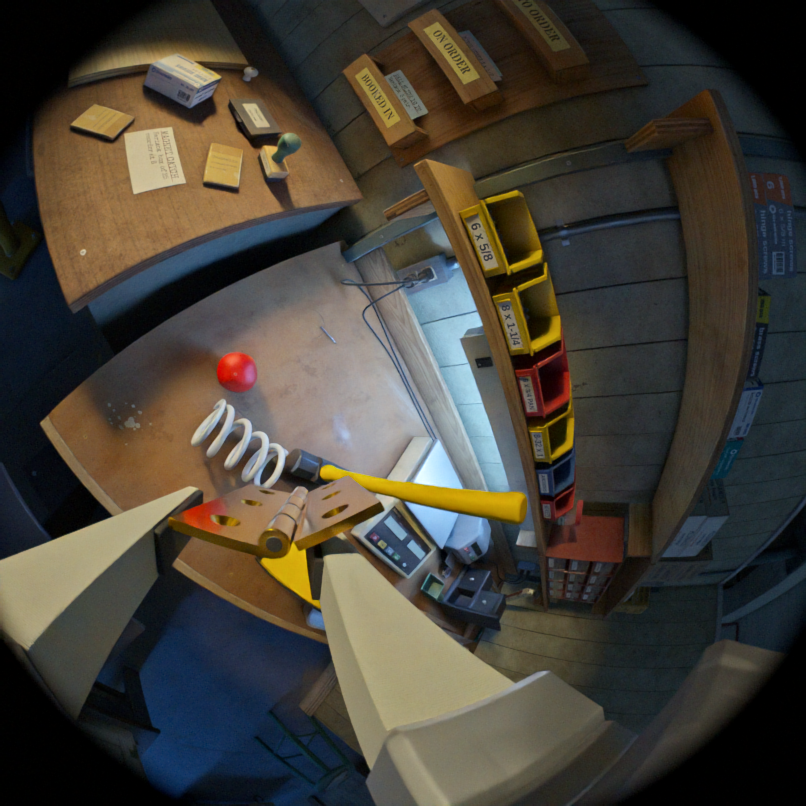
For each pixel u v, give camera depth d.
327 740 0.740
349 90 0.340
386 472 0.642
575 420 0.621
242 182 0.283
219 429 0.355
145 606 0.602
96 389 0.209
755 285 0.109
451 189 0.281
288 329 0.462
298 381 0.475
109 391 0.224
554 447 0.477
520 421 0.418
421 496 0.305
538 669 0.861
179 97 0.149
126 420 0.243
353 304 0.592
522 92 0.235
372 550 0.548
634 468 0.593
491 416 0.497
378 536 0.546
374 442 0.618
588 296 0.435
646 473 0.577
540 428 0.425
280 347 0.449
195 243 0.256
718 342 0.213
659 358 0.410
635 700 0.398
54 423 0.153
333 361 0.542
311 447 0.487
